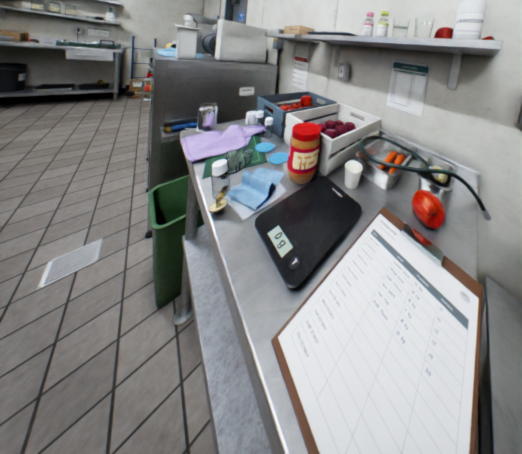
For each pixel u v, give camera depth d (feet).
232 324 1.744
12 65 7.695
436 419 0.632
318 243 1.126
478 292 1.022
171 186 3.094
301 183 1.675
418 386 0.692
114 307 2.512
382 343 0.786
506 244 1.929
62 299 2.519
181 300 2.477
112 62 10.080
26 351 2.095
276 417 0.605
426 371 0.729
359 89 3.316
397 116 2.803
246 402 1.375
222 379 1.454
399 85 2.788
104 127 6.830
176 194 3.163
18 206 3.642
